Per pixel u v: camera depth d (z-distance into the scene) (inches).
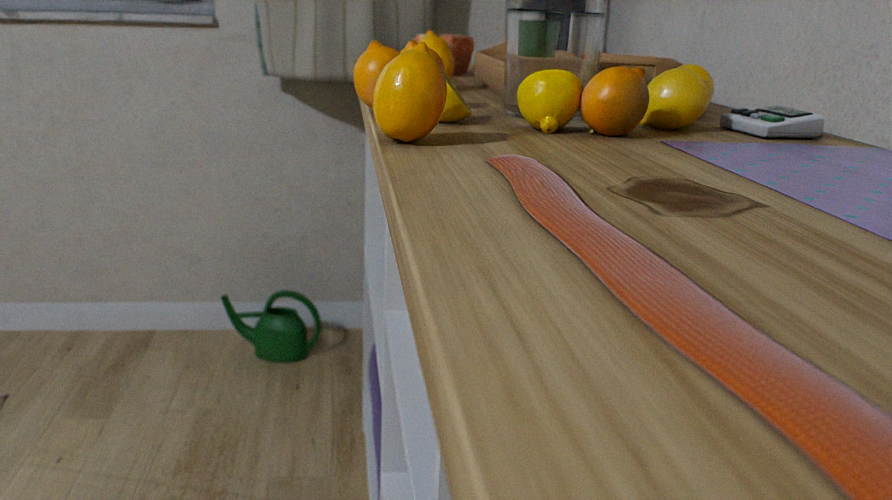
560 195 17.65
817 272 13.80
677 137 29.40
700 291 12.14
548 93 28.13
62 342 91.22
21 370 83.77
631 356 10.00
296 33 80.00
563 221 15.63
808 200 19.50
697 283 12.57
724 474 7.43
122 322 95.27
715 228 16.48
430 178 20.06
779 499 7.05
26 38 84.17
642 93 27.81
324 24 78.43
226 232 93.86
